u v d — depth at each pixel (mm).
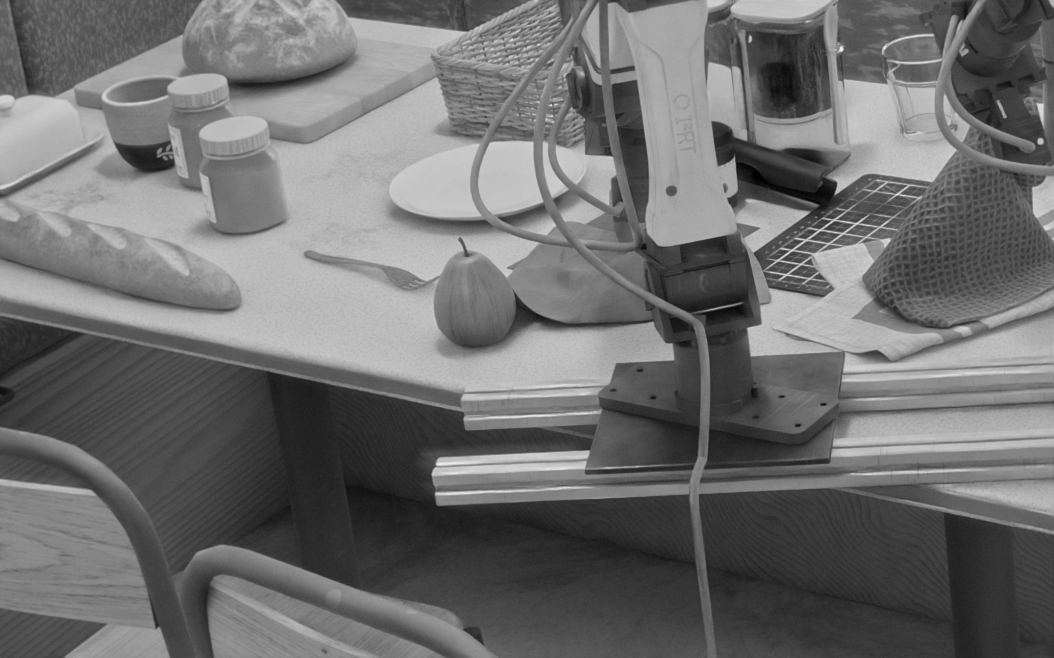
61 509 2484
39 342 3720
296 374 2813
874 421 2554
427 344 2789
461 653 2102
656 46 2400
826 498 3731
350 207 3116
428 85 3430
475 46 3298
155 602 2480
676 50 2405
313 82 3412
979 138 2704
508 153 3173
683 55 2408
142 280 2934
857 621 3730
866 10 3926
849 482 2447
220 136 3048
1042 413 2536
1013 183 2732
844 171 3068
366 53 3484
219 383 4013
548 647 3749
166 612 2484
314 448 3411
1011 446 2421
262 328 2860
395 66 3433
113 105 3220
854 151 3115
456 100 3248
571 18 2594
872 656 3652
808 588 3808
